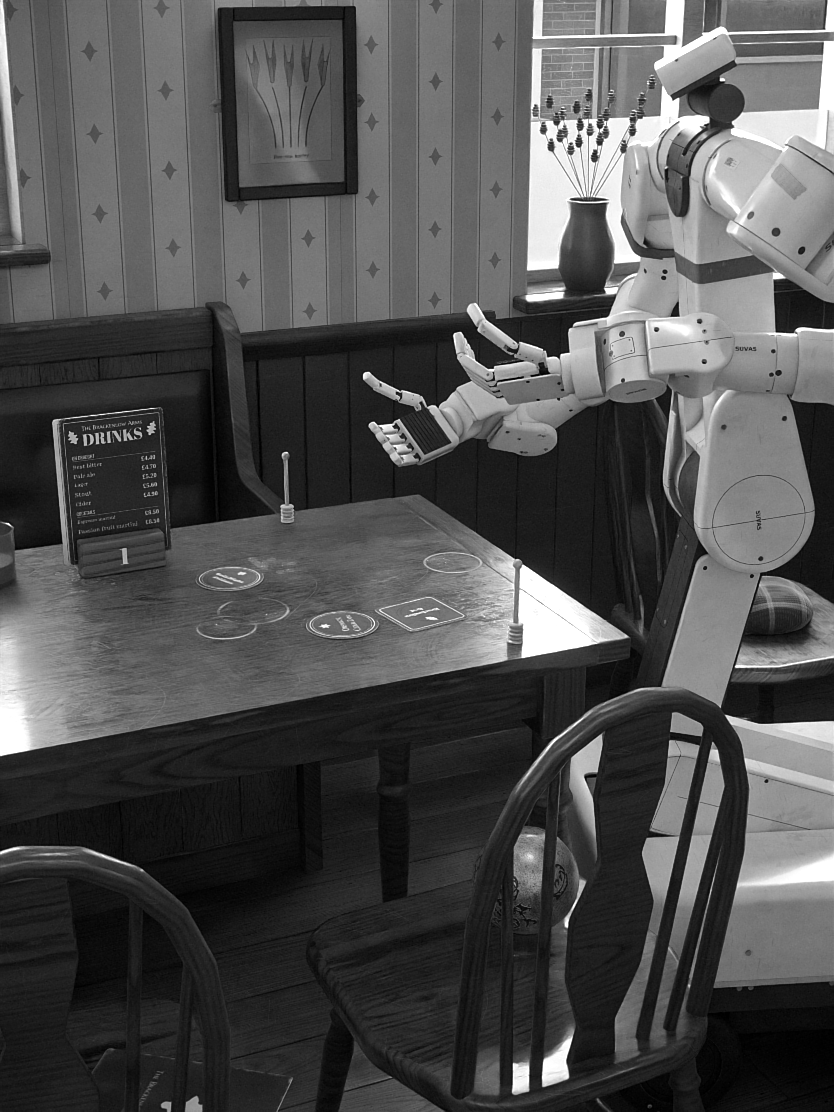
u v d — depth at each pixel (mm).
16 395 2902
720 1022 2285
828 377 2033
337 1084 2031
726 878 1746
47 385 2936
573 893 1903
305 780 2904
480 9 3126
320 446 3278
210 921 2819
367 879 2947
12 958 1325
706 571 2254
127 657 2038
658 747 1601
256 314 3136
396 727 2058
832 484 3842
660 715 1582
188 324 2999
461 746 3441
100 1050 1779
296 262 3136
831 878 2233
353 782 3291
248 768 1987
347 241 3165
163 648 2065
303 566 2340
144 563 2325
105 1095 1707
